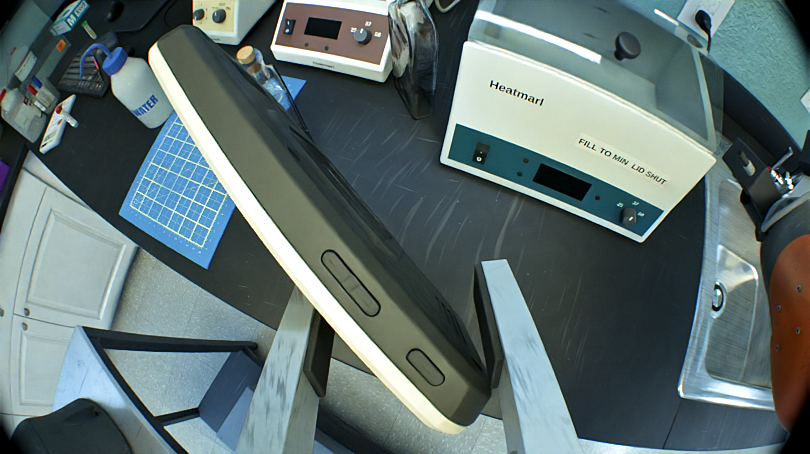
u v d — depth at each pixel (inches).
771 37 9.40
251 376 42.26
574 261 15.77
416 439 44.26
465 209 16.79
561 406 2.24
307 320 3.34
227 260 16.55
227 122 3.19
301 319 3.35
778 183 14.08
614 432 12.99
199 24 19.95
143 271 53.35
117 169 18.80
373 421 45.35
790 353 3.58
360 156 17.86
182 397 46.50
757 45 11.20
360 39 17.00
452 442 43.85
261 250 16.63
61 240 32.99
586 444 41.84
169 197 17.69
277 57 19.61
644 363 13.93
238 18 19.23
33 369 26.46
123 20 24.48
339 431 39.83
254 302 15.87
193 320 50.51
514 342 2.85
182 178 18.00
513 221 16.51
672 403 12.99
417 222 16.70
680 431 12.32
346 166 17.73
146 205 17.65
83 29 27.04
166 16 23.83
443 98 18.73
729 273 21.70
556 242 16.09
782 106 12.86
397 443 44.18
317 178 3.69
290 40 18.50
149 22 23.80
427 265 16.08
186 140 18.79
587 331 14.72
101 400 15.09
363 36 16.91
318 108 18.91
